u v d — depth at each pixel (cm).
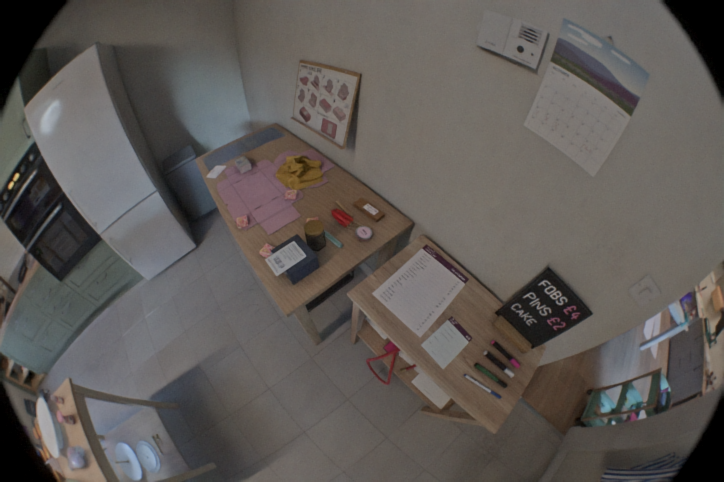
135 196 98.2
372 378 125.0
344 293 155.6
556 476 64.0
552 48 25.7
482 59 39.9
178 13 67.7
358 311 83.2
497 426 50.6
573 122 32.5
